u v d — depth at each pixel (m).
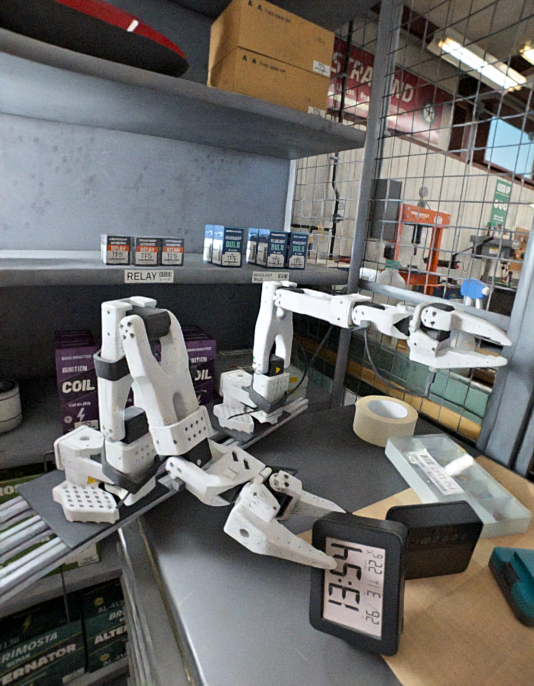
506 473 0.595
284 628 0.327
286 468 0.404
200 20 0.897
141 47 0.584
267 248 0.823
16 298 0.880
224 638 0.313
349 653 0.309
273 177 1.139
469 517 0.375
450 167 4.194
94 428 0.744
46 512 0.398
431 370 0.417
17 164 0.800
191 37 0.900
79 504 0.395
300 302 0.506
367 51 3.390
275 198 1.164
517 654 0.316
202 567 0.386
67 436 0.430
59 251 0.875
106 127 0.853
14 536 0.367
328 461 0.608
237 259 0.789
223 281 0.759
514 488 0.556
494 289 4.443
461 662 0.305
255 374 0.599
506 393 0.632
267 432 0.669
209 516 0.463
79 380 0.703
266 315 0.564
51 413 0.792
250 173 1.098
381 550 0.295
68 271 0.607
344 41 3.046
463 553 0.382
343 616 0.304
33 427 0.730
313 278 0.869
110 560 0.844
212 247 0.810
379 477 0.574
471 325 0.367
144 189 0.963
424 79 3.842
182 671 0.347
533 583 0.349
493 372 1.020
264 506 0.314
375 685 0.287
